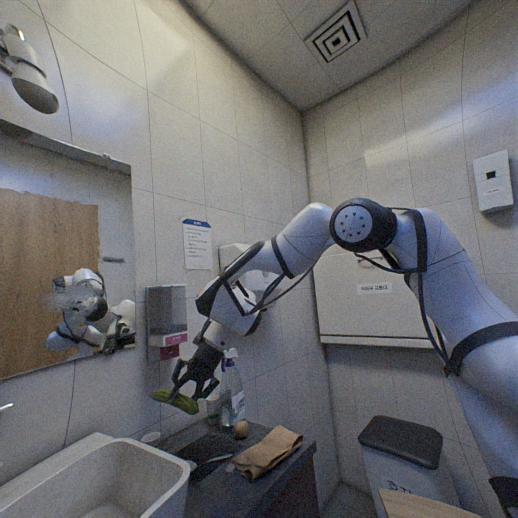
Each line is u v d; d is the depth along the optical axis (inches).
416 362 64.78
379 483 54.73
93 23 40.76
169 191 45.22
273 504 28.97
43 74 31.34
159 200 43.59
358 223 20.65
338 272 72.19
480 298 19.60
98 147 37.73
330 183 79.16
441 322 20.60
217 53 59.08
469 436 59.79
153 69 46.28
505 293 56.68
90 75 38.78
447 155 62.96
